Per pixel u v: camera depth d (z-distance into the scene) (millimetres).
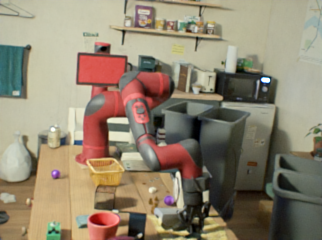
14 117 3857
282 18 3952
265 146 3885
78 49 3840
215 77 3817
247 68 4002
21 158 3662
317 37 3399
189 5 3976
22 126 3894
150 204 1769
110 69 2100
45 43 3761
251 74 3818
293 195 1685
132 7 3859
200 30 3863
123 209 1703
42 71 3814
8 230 2890
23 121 3884
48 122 3940
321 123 3304
